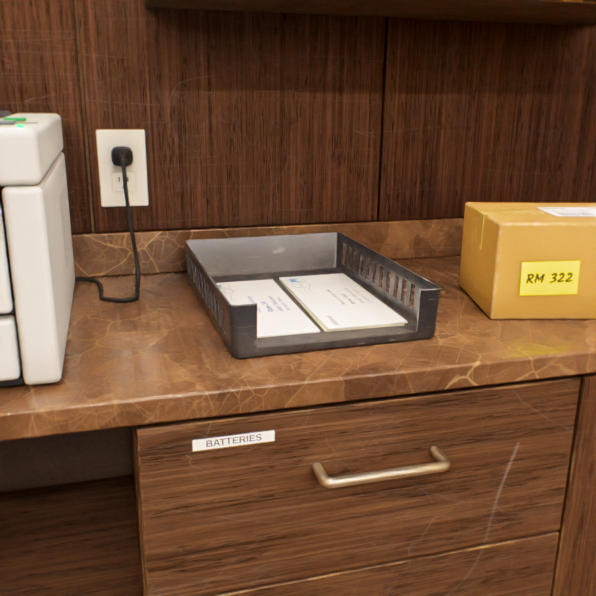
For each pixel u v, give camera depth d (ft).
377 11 3.238
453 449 2.564
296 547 2.494
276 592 2.527
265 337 2.635
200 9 3.264
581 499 2.820
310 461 2.405
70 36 3.144
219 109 3.420
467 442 2.573
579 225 2.799
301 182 3.644
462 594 2.788
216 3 3.012
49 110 3.209
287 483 2.405
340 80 3.545
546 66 3.842
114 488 3.737
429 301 2.611
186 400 2.177
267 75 3.437
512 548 2.792
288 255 3.575
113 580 3.038
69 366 2.371
